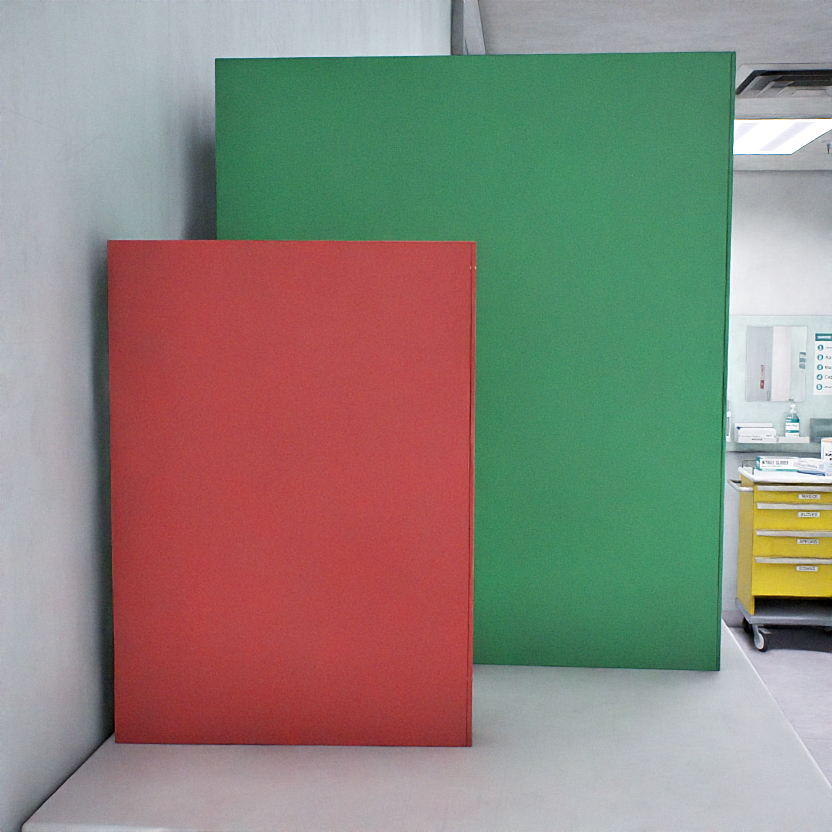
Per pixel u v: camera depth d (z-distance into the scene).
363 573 0.513
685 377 0.622
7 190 0.428
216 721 0.520
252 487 0.511
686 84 0.610
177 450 0.510
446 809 0.454
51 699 0.474
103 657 0.533
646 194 0.616
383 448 0.509
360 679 0.517
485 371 0.631
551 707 0.573
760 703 0.581
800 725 5.641
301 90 0.627
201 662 0.518
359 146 0.627
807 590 6.832
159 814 0.448
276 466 0.510
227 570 0.514
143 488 0.512
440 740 0.519
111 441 0.510
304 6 0.990
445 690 0.517
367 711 0.518
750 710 0.570
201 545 0.514
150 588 0.515
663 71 0.611
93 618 0.520
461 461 0.509
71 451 0.492
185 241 0.503
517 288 0.626
